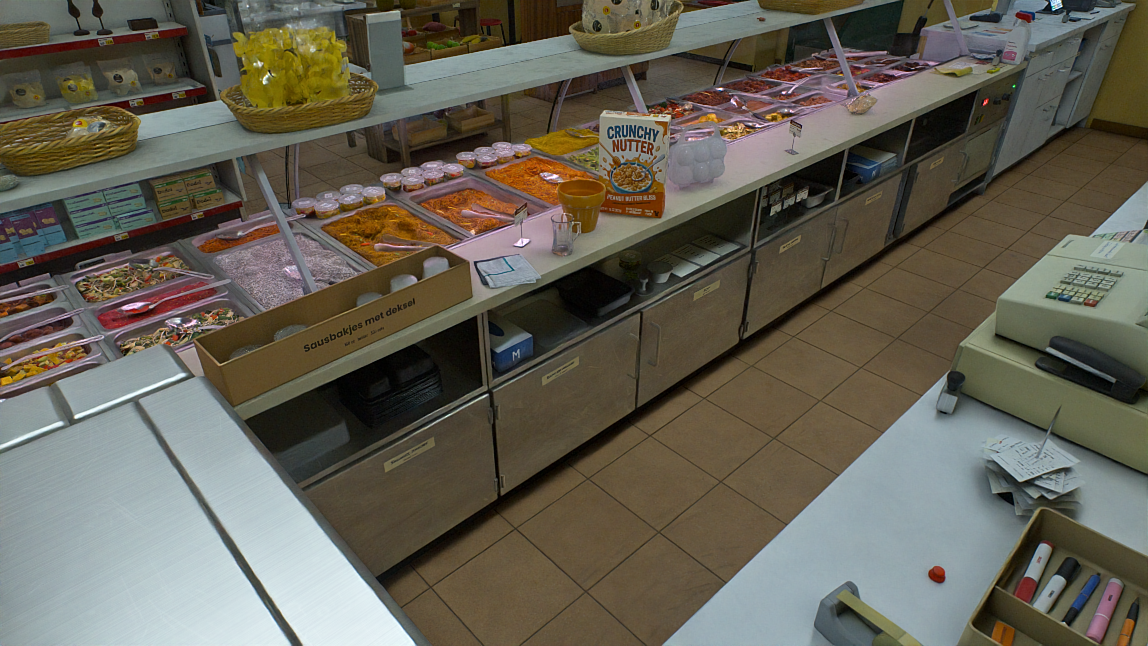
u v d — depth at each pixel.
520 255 1.985
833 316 3.272
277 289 2.019
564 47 2.597
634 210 2.228
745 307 2.845
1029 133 4.636
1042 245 3.873
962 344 1.319
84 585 0.178
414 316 1.699
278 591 0.176
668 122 2.068
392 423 1.832
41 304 1.981
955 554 1.033
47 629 0.168
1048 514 1.028
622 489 2.368
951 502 1.117
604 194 2.083
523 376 2.045
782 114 3.472
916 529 1.072
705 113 3.458
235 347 1.543
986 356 1.275
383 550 1.927
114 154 1.617
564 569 2.099
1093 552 1.003
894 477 1.163
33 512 0.198
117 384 0.252
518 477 2.221
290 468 1.696
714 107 3.493
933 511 1.102
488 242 2.083
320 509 1.716
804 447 2.535
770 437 2.581
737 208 2.645
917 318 3.254
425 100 2.012
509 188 2.635
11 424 0.234
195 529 0.193
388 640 0.165
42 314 1.931
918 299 3.397
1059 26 4.401
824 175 3.018
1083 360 1.176
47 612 0.171
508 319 2.252
